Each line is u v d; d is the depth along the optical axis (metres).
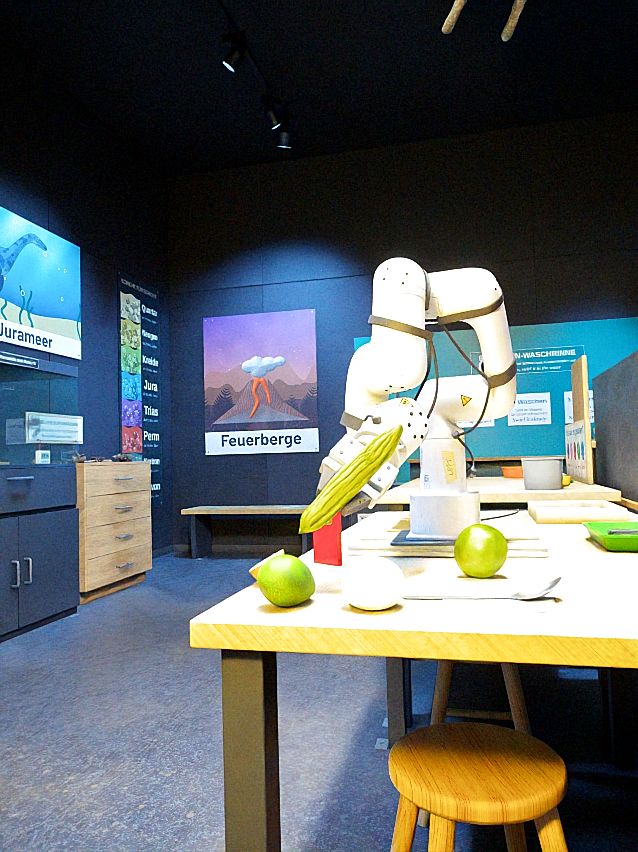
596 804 1.520
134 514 4.378
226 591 4.102
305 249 5.767
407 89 4.763
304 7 3.864
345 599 0.767
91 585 3.866
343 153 5.719
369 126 5.282
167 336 6.018
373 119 5.174
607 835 1.397
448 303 0.983
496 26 4.086
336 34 4.119
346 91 4.766
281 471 5.736
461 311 0.984
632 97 4.959
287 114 4.898
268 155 5.737
